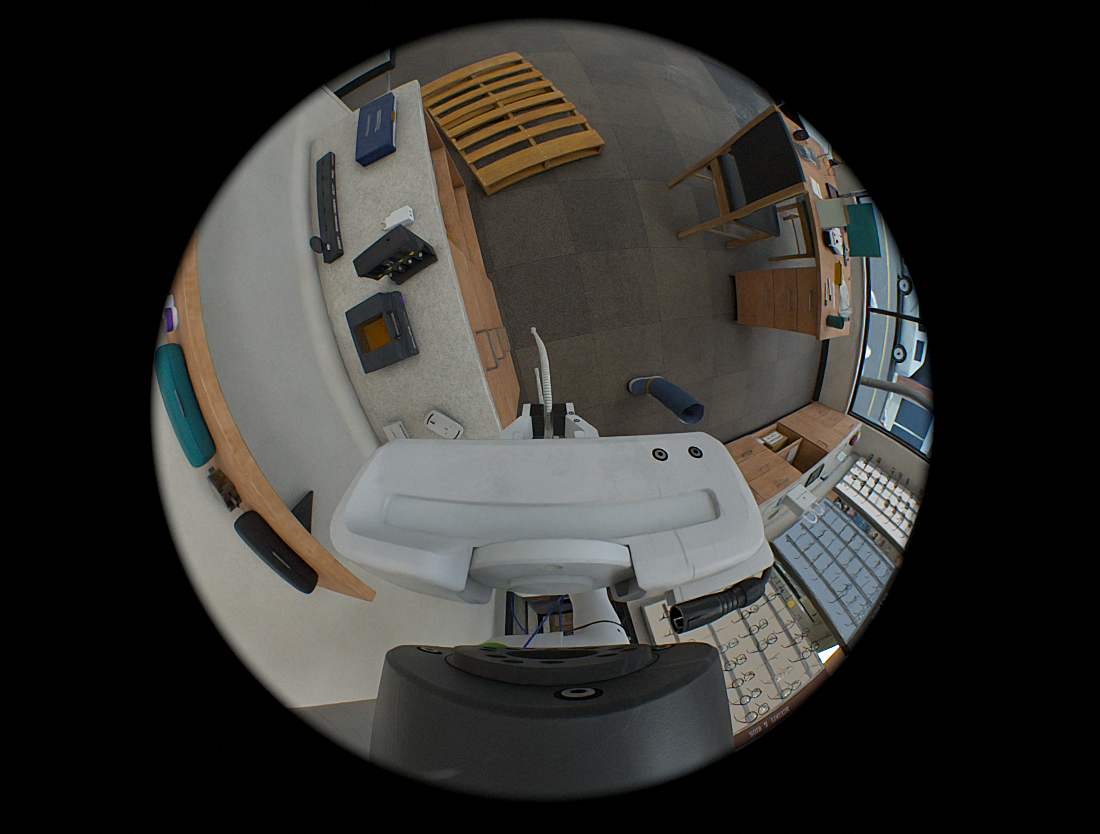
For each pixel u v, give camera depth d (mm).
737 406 1568
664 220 983
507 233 1016
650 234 1029
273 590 135
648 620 887
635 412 1520
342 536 52
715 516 66
